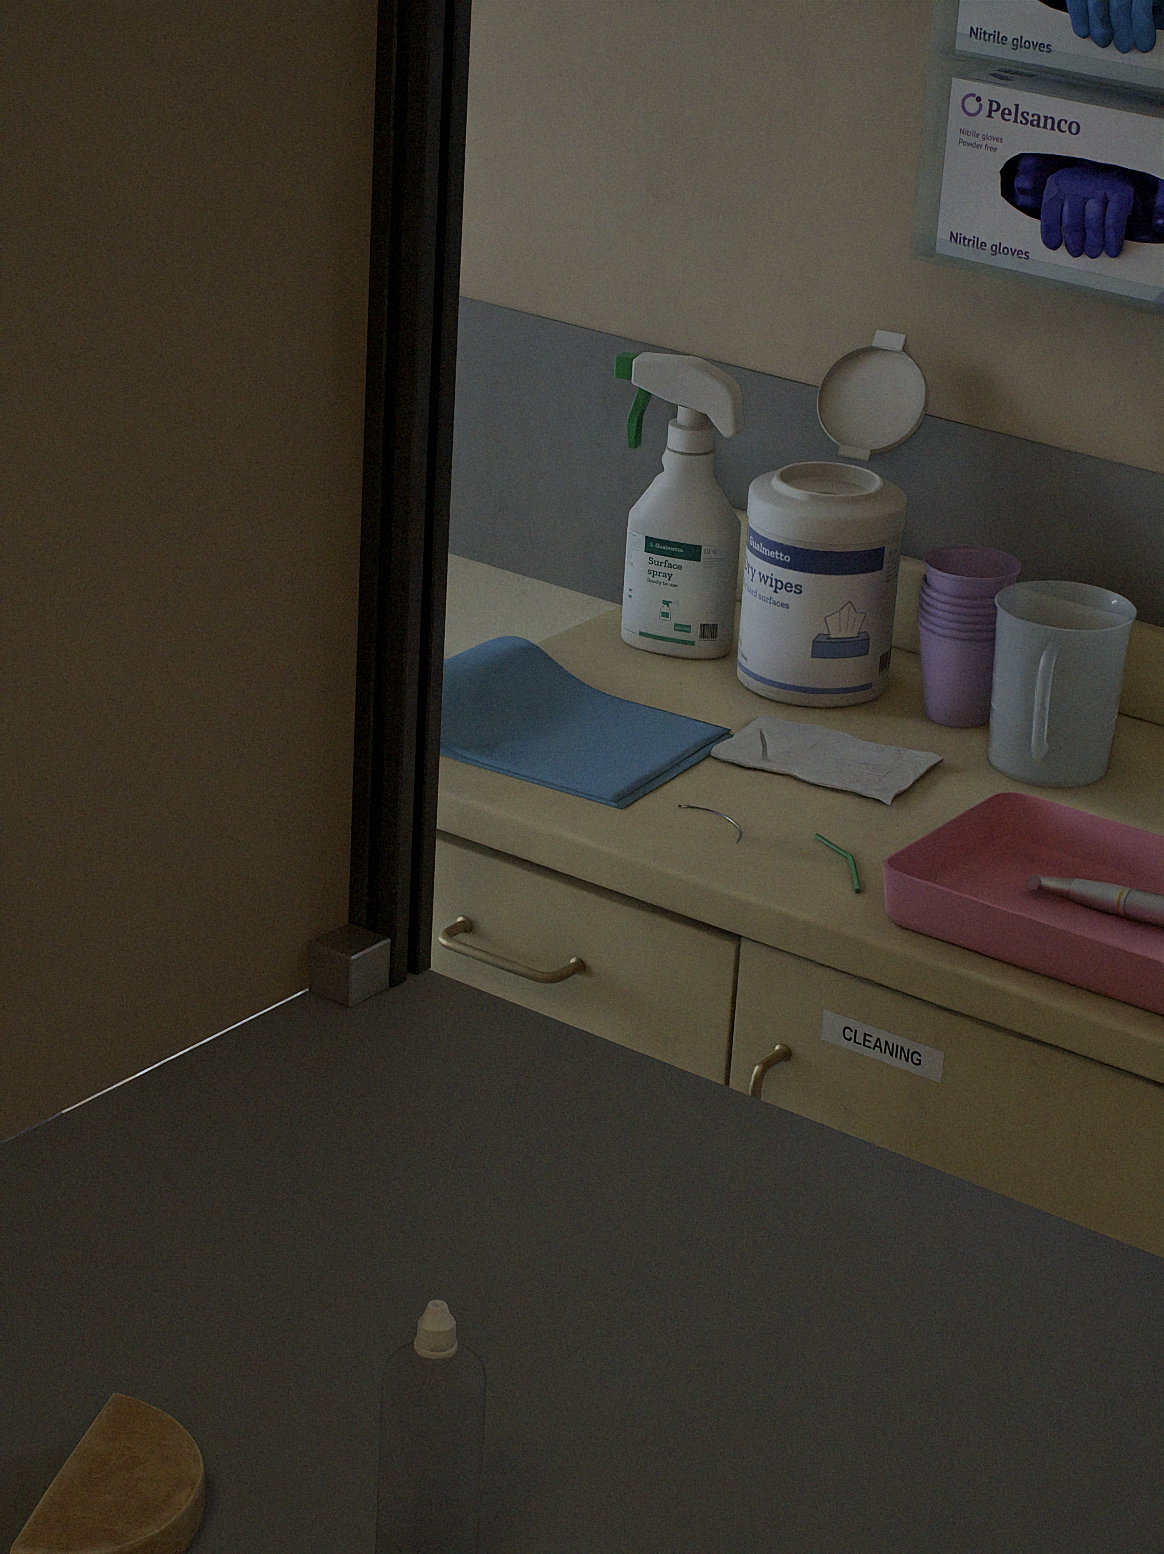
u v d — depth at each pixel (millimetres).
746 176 2718
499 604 2984
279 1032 2244
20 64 1865
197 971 2203
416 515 2185
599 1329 1946
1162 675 2606
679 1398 1888
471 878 2462
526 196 2845
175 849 2152
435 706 2257
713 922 2334
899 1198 2095
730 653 2709
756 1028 2353
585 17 2762
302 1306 1951
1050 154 2493
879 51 2619
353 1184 2075
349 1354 1910
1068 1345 1957
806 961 2312
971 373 2653
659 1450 1843
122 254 1968
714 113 2718
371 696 2244
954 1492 1823
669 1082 2212
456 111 2105
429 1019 2272
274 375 2102
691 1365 1918
